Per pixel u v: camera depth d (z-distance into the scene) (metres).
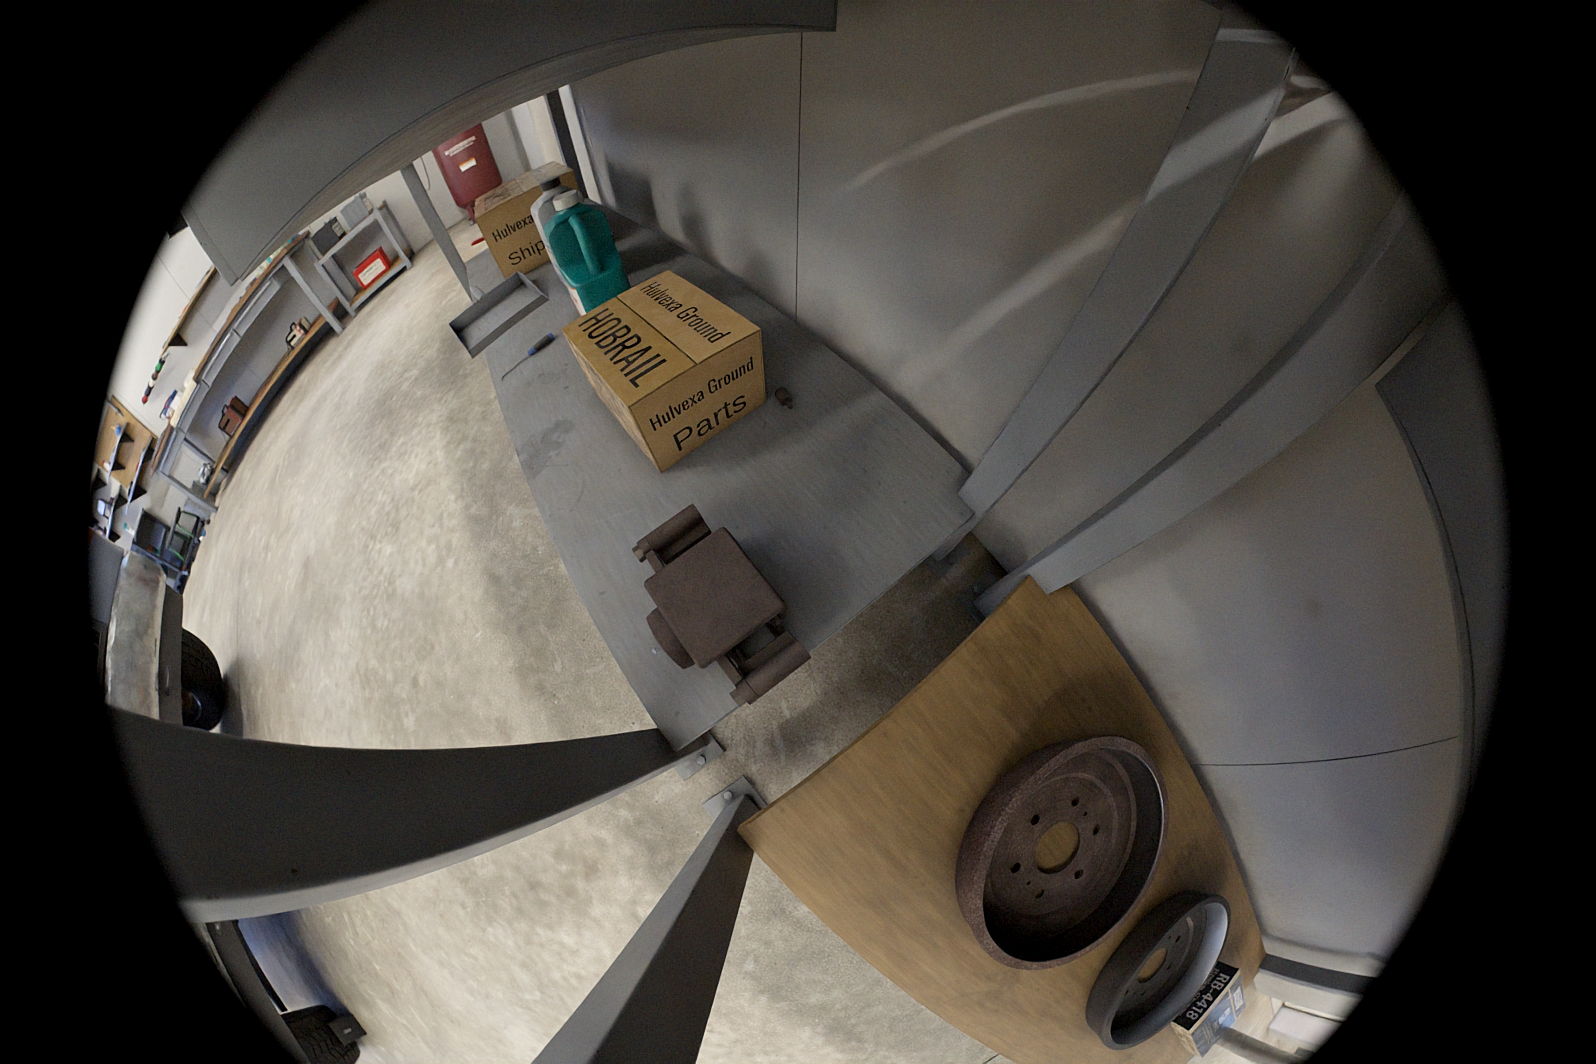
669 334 0.463
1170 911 0.280
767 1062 0.361
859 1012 0.421
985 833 0.342
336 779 0.060
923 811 0.409
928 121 0.257
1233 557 0.285
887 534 0.532
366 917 0.332
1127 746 0.361
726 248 0.760
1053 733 0.439
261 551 0.689
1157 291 0.173
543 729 0.604
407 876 0.076
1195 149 0.069
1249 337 0.163
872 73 0.234
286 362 0.969
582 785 0.223
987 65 0.154
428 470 0.799
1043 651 0.478
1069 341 0.272
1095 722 0.441
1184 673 0.420
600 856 0.529
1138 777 0.372
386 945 0.313
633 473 0.558
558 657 0.653
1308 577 0.191
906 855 0.389
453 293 1.163
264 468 0.865
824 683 0.655
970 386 0.524
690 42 0.183
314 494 0.784
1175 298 0.210
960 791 0.417
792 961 0.471
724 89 0.370
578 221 0.454
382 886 0.063
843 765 0.430
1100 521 0.359
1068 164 0.197
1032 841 0.381
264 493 0.800
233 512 0.765
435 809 0.099
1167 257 0.148
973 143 0.248
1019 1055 0.229
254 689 0.487
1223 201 0.082
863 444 0.582
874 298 0.554
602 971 0.432
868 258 0.499
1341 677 0.154
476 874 0.476
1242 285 0.141
